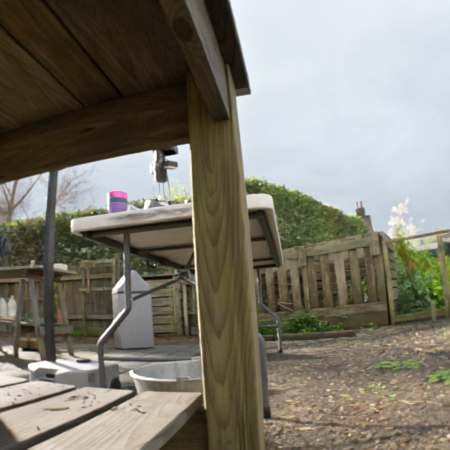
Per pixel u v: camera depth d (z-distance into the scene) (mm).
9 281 5974
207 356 429
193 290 6061
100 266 5647
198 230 469
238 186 472
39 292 5876
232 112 501
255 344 440
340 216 10954
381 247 3789
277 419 1013
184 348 3406
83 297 5615
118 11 394
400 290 4140
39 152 606
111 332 1215
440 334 2165
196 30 316
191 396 456
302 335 3314
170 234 1478
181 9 285
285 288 4324
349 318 3737
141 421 342
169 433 330
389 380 1268
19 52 431
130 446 266
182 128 548
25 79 496
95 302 5700
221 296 443
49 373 1222
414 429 712
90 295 5748
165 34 450
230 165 480
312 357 2164
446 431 639
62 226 7520
